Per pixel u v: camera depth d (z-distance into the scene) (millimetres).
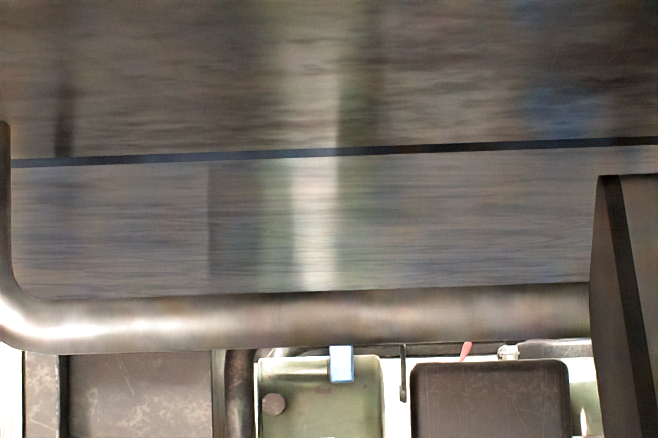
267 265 539
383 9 229
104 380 1540
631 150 346
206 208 409
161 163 344
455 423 1569
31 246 472
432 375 1575
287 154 342
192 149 329
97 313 290
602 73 273
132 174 357
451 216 437
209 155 342
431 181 378
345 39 245
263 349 1999
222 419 1742
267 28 237
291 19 232
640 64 267
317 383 1587
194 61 256
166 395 1536
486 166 360
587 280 623
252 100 285
